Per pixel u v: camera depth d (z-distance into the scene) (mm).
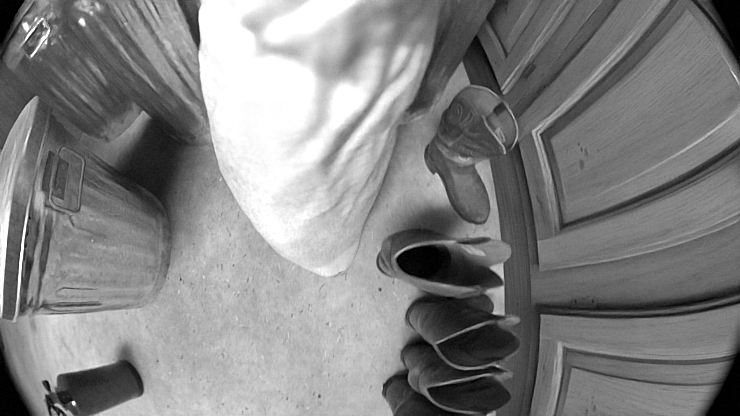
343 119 176
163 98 344
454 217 541
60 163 146
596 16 181
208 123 470
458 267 353
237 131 165
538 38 318
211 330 420
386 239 366
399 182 553
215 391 374
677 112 94
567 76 273
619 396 120
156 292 412
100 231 238
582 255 265
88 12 93
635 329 142
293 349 430
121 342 359
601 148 231
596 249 239
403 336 457
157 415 310
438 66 416
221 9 116
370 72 148
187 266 453
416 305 452
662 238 130
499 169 545
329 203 282
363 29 110
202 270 456
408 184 554
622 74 168
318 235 340
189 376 374
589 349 212
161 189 497
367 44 125
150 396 327
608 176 222
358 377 424
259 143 176
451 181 507
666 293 116
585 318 236
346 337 448
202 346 405
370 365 434
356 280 484
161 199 489
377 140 246
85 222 203
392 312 470
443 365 292
